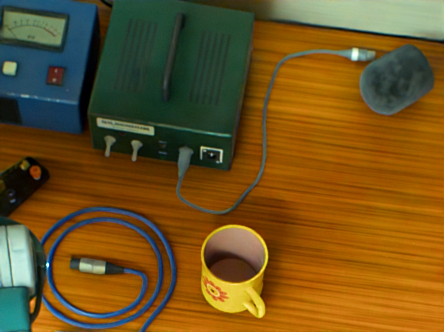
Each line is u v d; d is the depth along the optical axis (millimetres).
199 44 1642
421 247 1648
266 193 1668
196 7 1666
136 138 1627
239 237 1553
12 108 1637
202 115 1597
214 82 1619
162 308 1586
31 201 1641
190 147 1627
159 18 1655
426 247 1648
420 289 1622
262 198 1664
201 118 1595
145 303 1590
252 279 1502
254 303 1591
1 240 1088
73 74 1626
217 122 1594
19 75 1620
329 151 1701
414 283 1625
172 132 1599
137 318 1581
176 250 1624
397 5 1749
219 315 1590
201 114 1598
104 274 1604
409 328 1598
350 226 1655
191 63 1629
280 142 1702
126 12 1655
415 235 1655
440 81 1758
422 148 1711
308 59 1761
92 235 1626
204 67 1627
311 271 1624
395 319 1602
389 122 1726
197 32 1649
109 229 1631
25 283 1095
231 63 1633
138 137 1624
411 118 1730
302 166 1688
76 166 1667
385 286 1621
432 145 1714
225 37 1649
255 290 1549
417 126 1726
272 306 1599
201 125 1591
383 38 1783
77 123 1654
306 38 1775
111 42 1634
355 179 1685
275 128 1711
